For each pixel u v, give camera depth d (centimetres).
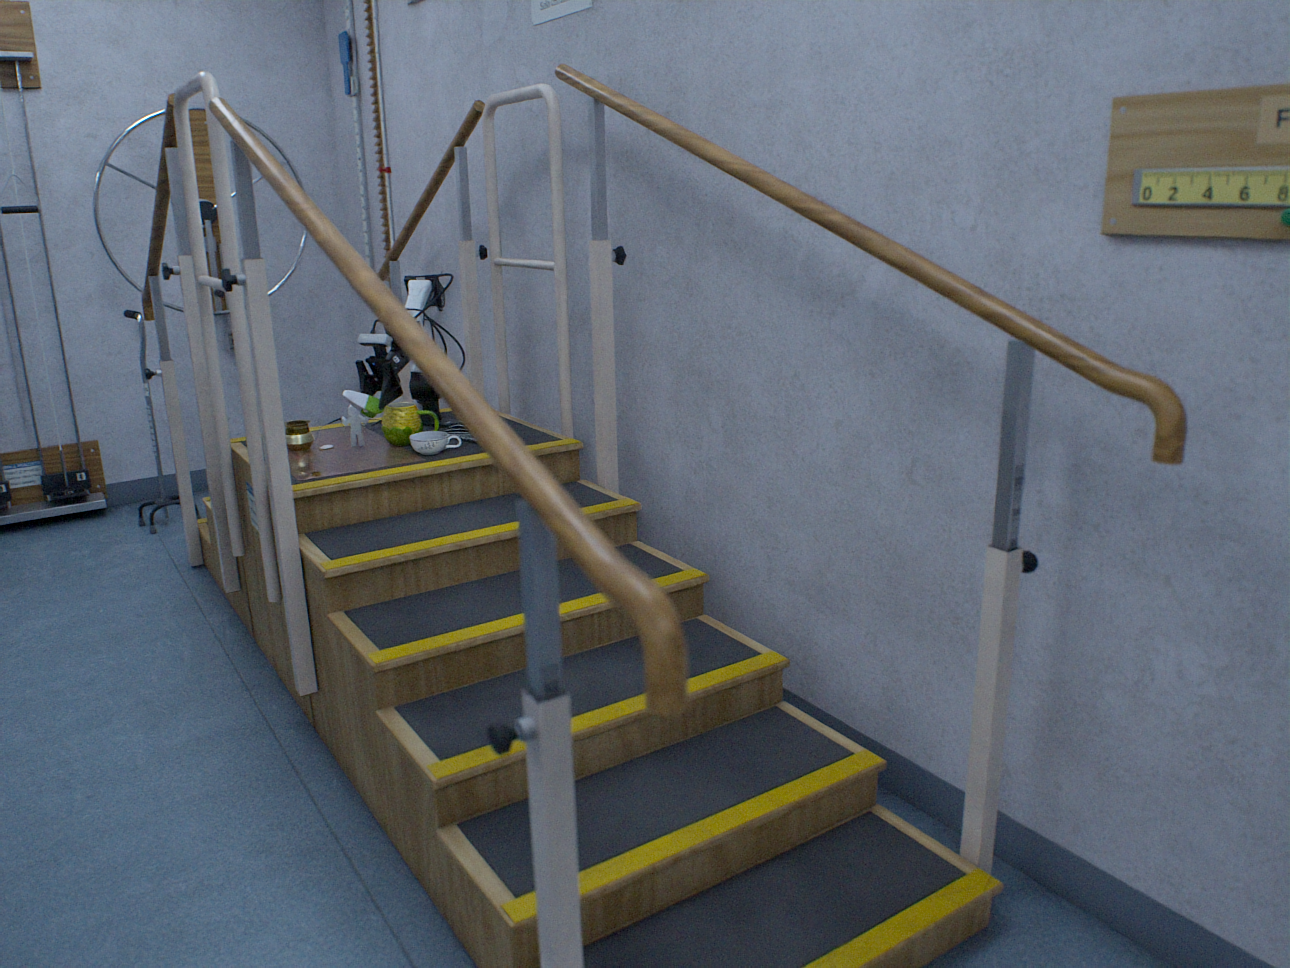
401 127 380.0
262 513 234.7
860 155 190.0
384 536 225.5
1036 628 174.6
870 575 207.6
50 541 384.6
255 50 421.1
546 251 300.3
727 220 226.7
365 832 202.5
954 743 195.6
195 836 201.5
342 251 148.8
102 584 339.2
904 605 200.8
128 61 395.8
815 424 213.8
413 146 373.2
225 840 200.2
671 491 265.4
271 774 223.7
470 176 335.9
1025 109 158.8
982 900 166.0
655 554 241.1
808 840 181.2
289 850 196.9
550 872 119.8
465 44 322.5
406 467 244.1
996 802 172.2
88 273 405.2
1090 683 167.1
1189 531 148.1
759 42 207.7
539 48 283.5
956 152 171.5
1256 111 128.6
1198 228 137.9
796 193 184.1
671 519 267.8
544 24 278.9
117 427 424.3
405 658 189.4
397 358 259.5
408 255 396.0
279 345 454.7
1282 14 124.9
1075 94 151.2
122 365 420.0
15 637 297.5
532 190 301.2
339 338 469.3
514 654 205.1
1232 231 134.0
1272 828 144.4
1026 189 161.3
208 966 166.2
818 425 213.1
